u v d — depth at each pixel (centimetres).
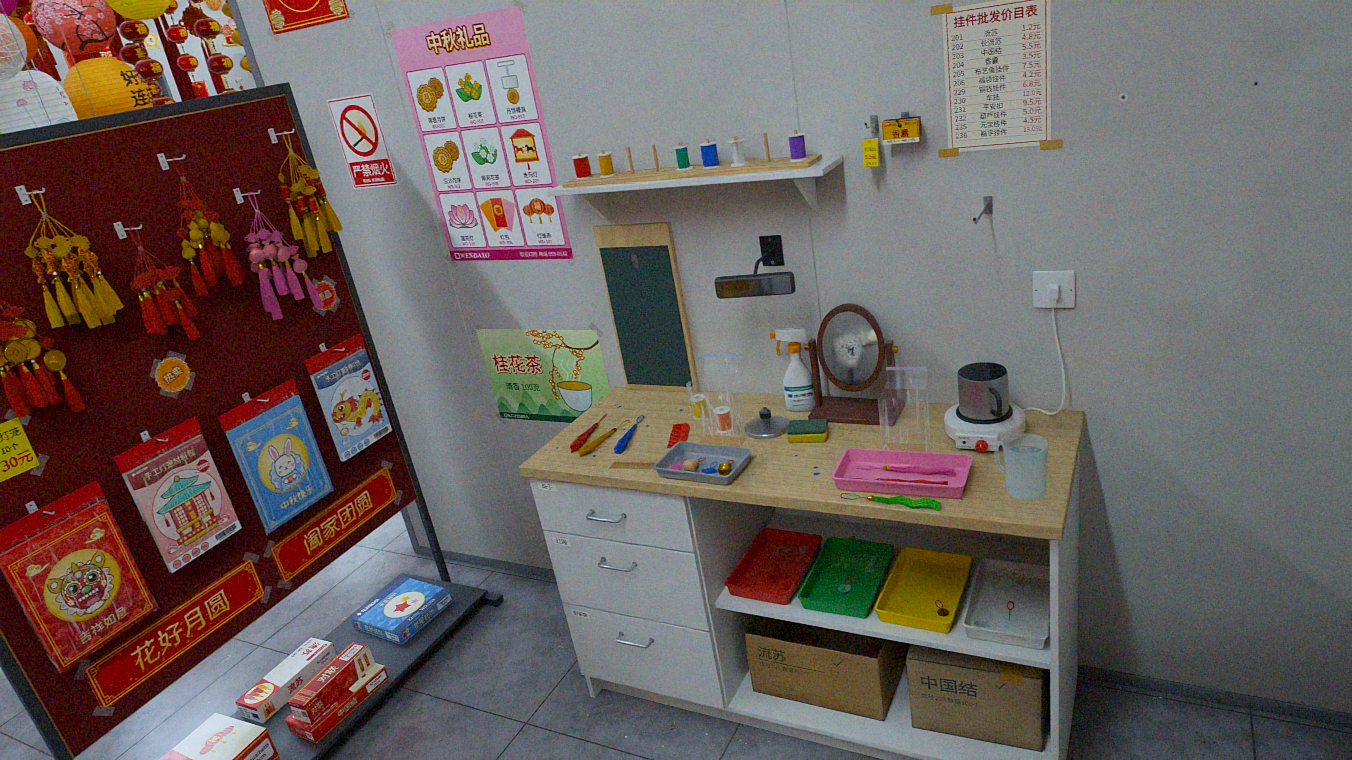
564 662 274.9
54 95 315.0
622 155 231.3
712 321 240.2
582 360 267.5
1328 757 199.9
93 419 209.4
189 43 891.4
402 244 282.2
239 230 240.5
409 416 317.0
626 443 227.2
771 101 206.7
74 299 201.6
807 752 226.3
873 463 196.7
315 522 266.1
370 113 264.8
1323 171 163.9
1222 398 188.6
